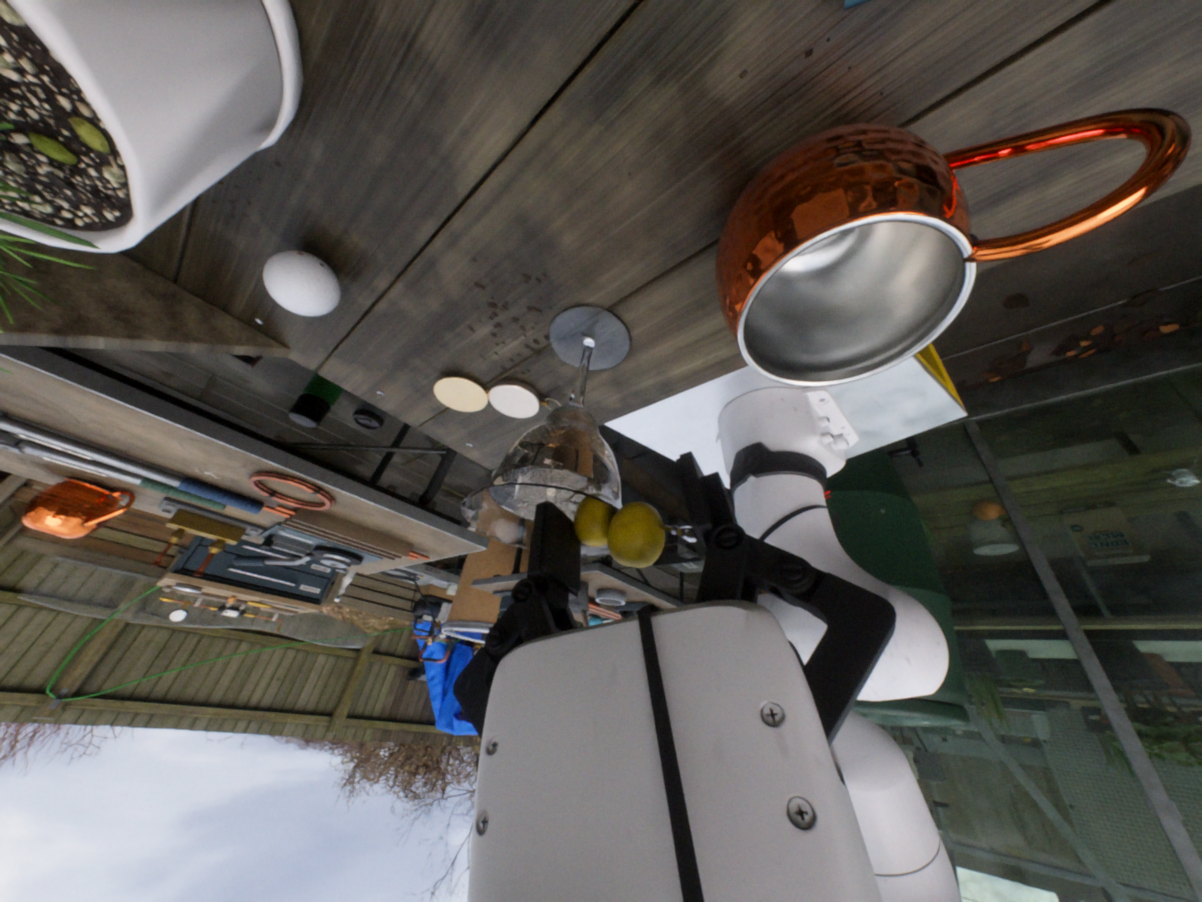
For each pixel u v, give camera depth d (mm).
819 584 119
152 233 275
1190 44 152
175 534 787
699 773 90
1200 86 161
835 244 227
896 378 513
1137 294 1034
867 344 205
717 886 78
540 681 124
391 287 292
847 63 167
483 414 413
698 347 305
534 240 248
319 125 208
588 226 237
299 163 225
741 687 98
